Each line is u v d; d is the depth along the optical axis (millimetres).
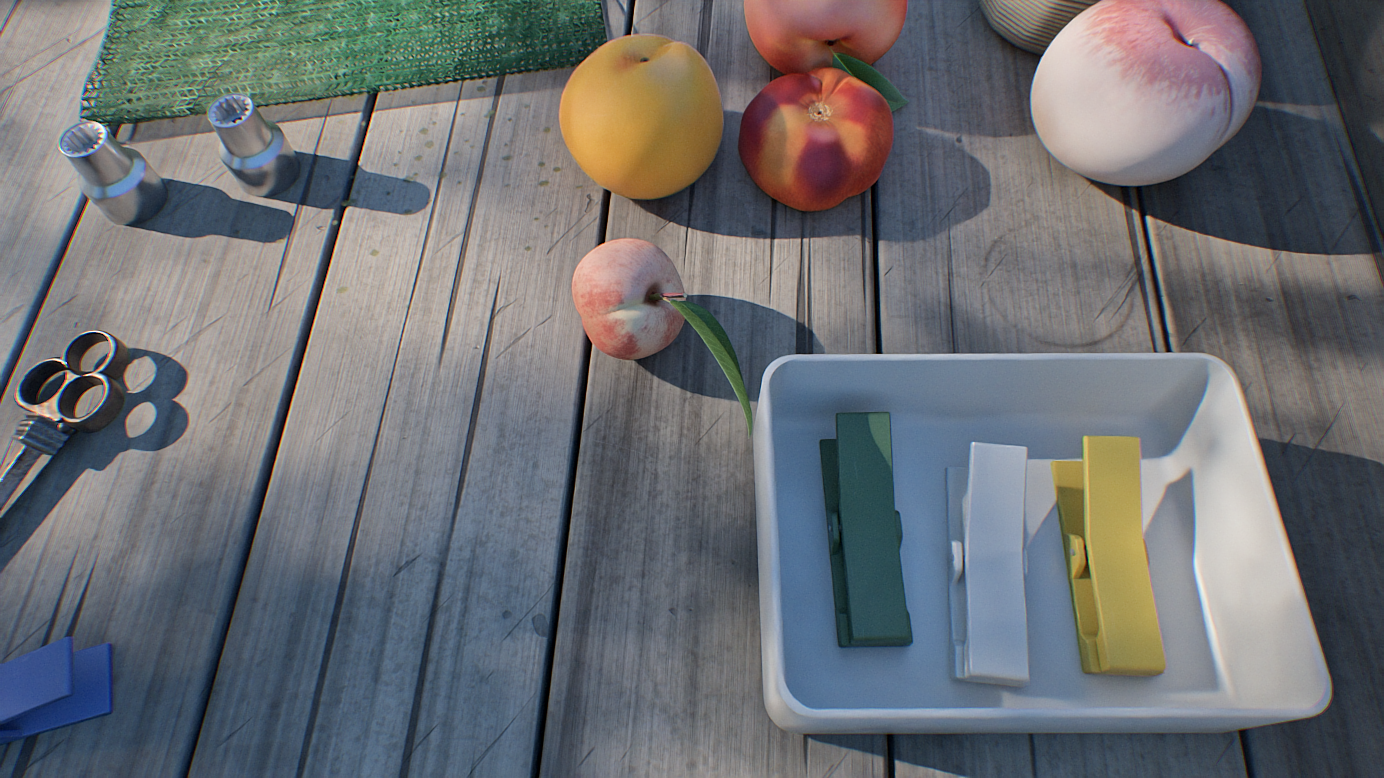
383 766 324
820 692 329
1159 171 390
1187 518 352
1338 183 430
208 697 340
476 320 404
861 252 417
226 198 436
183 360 397
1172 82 365
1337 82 451
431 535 361
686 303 360
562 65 458
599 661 338
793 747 324
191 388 391
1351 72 441
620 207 430
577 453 391
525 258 418
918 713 277
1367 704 328
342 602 350
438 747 326
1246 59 370
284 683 337
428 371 393
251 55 465
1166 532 353
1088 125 387
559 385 389
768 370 329
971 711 277
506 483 370
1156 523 354
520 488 369
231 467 374
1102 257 414
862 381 346
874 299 422
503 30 481
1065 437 371
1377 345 392
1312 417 377
